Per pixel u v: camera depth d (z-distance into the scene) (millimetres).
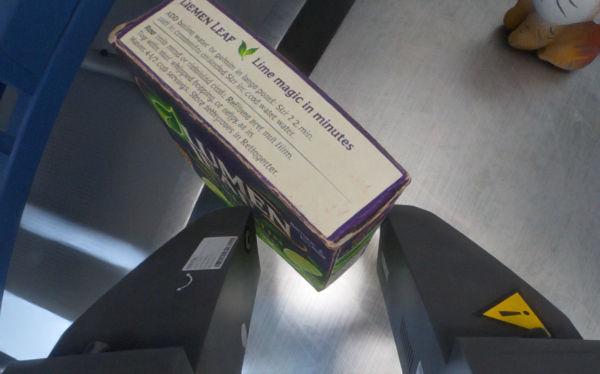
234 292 79
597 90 165
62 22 101
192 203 210
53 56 108
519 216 181
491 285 76
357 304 183
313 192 68
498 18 148
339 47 146
